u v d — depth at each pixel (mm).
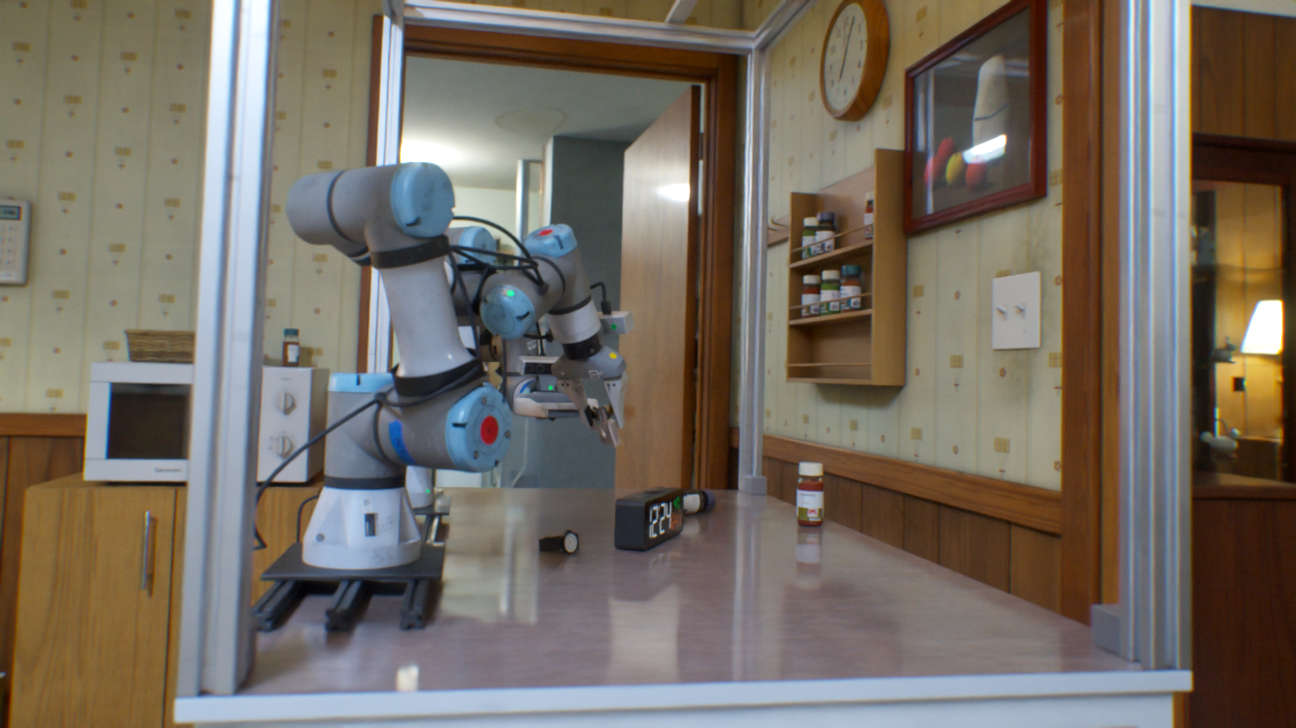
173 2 2508
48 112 2436
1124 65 836
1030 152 1349
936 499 1581
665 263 3133
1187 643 784
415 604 846
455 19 1867
